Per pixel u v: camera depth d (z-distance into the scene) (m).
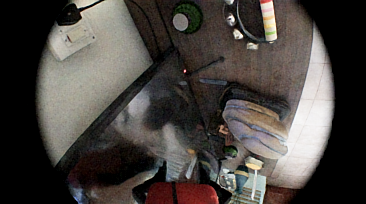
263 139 0.291
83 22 0.247
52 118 0.232
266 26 0.241
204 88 0.456
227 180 1.294
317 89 0.773
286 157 1.410
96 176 0.158
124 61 0.382
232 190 1.525
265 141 0.289
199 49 0.364
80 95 0.283
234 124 0.337
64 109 0.253
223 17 0.284
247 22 0.270
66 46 0.225
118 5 0.347
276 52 0.285
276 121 0.313
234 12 0.255
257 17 0.255
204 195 0.168
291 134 1.144
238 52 0.325
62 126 0.249
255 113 0.326
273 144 0.284
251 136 0.304
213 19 0.295
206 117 0.568
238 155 0.687
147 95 0.237
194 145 0.423
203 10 0.290
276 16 0.238
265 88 0.360
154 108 0.254
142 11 0.336
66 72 0.254
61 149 0.245
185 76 0.354
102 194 0.163
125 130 0.199
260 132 0.296
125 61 0.385
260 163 0.628
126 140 0.201
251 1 0.240
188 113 0.377
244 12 0.259
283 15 0.230
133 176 0.213
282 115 0.344
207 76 0.416
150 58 0.474
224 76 0.391
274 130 0.300
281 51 0.279
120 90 0.376
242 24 0.275
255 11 0.249
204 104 0.515
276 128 0.302
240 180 0.692
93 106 0.310
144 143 0.235
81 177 0.140
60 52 0.216
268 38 0.253
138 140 0.222
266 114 0.338
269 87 0.353
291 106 0.360
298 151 1.257
